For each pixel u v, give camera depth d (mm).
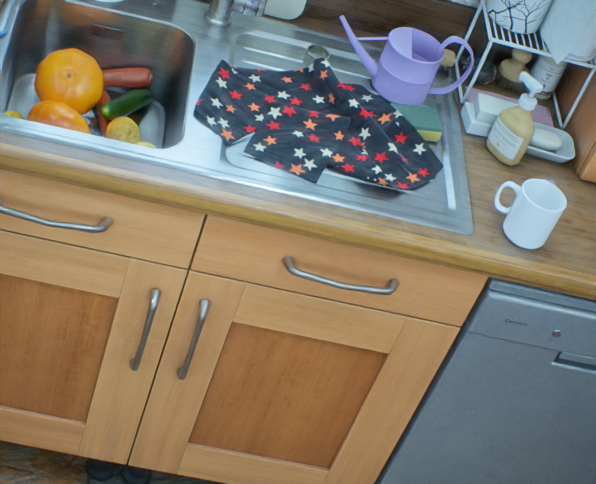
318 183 2138
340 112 2282
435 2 2466
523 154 2318
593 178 2351
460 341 2278
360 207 2111
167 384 2374
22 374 2374
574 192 2325
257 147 2152
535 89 2229
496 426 2436
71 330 2288
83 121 2188
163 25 2346
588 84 2399
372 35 2514
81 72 2252
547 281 2147
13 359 2346
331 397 2404
